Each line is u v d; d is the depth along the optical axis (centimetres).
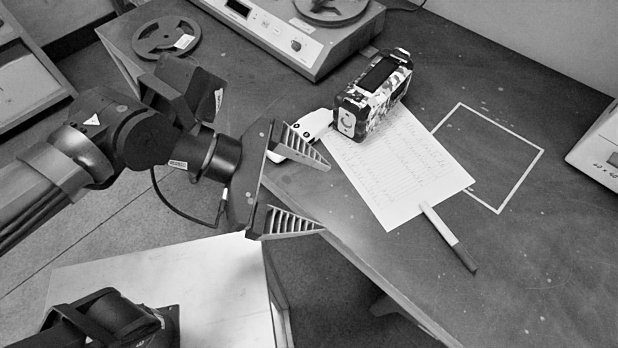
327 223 61.7
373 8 82.9
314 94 78.5
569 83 79.2
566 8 72.2
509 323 52.6
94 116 28.9
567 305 53.9
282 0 85.2
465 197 64.1
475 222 61.4
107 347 36.5
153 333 43.1
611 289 55.0
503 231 60.4
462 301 54.4
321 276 135.8
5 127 166.9
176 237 145.3
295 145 48.2
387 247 59.2
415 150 69.8
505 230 60.5
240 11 86.8
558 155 68.7
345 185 65.8
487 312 53.5
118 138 28.5
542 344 51.0
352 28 79.0
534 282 55.8
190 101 35.1
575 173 66.5
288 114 75.4
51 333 36.1
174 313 56.1
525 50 83.5
